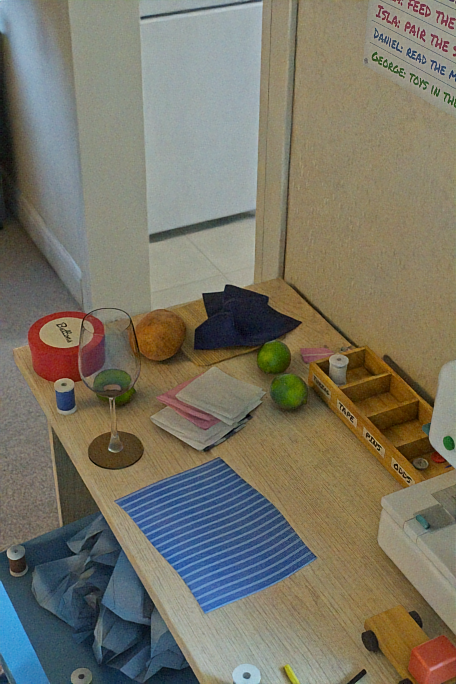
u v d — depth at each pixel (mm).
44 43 2673
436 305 1378
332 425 1419
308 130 1563
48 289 3070
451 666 1037
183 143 3141
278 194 1674
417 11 1238
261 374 1514
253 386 1487
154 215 3234
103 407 1446
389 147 1380
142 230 2809
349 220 1524
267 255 1771
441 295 1362
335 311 1636
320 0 1438
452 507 1170
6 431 2531
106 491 1307
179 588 1177
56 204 2985
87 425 1414
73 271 2961
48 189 3022
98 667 1431
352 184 1489
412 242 1390
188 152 3167
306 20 1485
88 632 1441
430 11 1216
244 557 1217
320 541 1240
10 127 3238
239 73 3101
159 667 1405
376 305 1518
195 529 1253
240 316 1585
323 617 1145
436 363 1415
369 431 1362
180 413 1412
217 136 3186
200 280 3121
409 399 1427
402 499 1180
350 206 1510
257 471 1341
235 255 3247
